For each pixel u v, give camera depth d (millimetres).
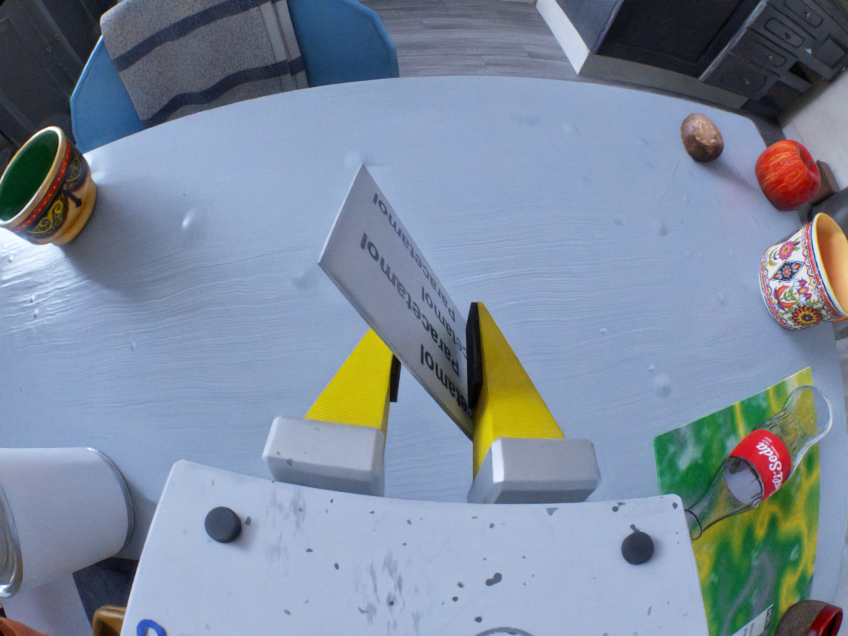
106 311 215
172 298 222
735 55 1013
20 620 128
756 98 1252
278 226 240
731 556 202
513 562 51
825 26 650
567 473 69
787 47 864
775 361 250
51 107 724
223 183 245
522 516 57
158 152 248
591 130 284
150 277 224
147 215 235
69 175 184
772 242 282
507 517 56
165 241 231
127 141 250
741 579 197
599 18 1033
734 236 275
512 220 254
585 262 252
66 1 600
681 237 267
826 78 967
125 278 222
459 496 209
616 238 259
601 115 291
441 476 211
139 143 250
